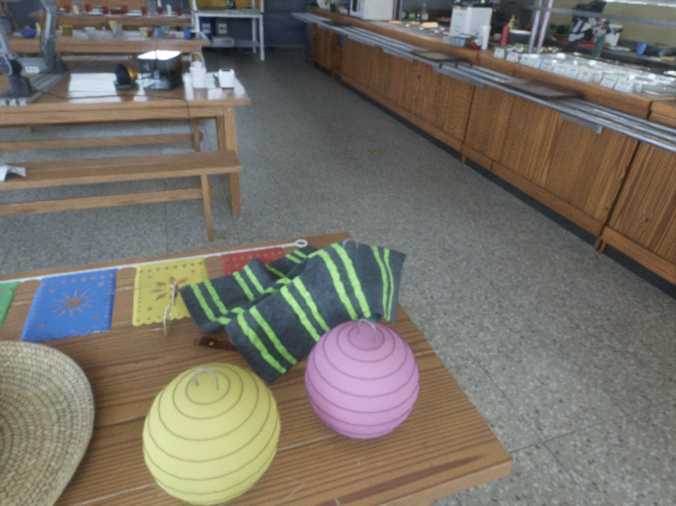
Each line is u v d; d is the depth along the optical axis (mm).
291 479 652
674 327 2166
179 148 3941
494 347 1985
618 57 4280
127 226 2734
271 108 5236
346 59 6128
